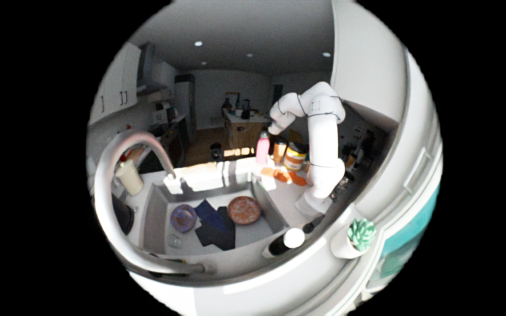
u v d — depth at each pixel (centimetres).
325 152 21.6
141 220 16.8
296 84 267.3
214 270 15.5
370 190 18.0
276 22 49.6
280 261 21.3
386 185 13.2
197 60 154.7
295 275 9.2
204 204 57.5
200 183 53.5
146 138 8.9
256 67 260.1
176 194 48.4
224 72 287.6
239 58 183.4
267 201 50.9
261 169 64.6
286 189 52.5
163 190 42.2
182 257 15.3
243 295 5.3
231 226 47.8
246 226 51.4
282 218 39.4
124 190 19.6
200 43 82.1
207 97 314.6
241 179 66.7
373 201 16.5
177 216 43.3
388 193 12.2
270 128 52.5
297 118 298.8
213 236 40.7
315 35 57.9
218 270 16.2
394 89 8.5
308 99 31.2
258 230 50.2
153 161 71.1
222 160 207.3
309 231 23.4
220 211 55.9
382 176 14.7
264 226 52.8
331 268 8.8
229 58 179.1
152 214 26.8
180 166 144.6
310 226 23.5
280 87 362.7
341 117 24.3
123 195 17.0
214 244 36.5
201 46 93.8
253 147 208.2
